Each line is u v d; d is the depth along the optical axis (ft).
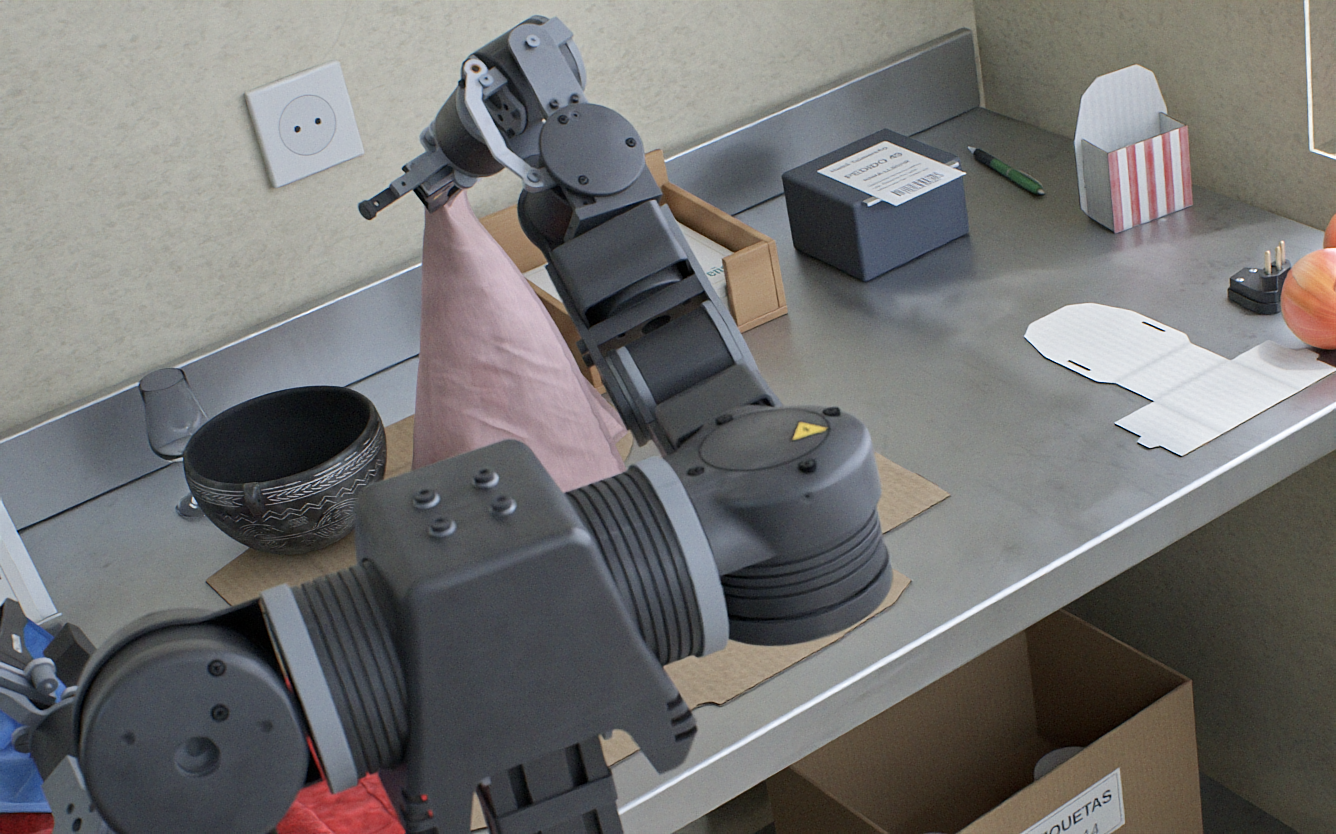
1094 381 5.823
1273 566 7.382
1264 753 7.893
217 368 6.155
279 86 6.052
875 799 7.744
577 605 3.504
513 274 5.334
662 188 6.708
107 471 6.076
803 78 7.099
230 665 3.390
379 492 3.627
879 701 4.989
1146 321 6.037
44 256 5.876
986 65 7.478
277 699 3.422
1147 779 7.296
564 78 4.480
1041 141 7.119
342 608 3.488
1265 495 7.253
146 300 6.085
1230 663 7.825
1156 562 7.928
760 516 3.607
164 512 5.966
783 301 6.365
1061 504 5.368
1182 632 7.985
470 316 5.287
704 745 4.794
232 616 3.613
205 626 3.552
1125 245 6.438
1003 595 5.103
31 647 5.473
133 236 5.998
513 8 6.411
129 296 6.053
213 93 5.982
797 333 6.284
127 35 5.791
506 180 6.604
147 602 5.603
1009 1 7.228
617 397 4.323
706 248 6.487
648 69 6.750
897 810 7.835
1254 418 5.562
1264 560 7.408
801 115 7.004
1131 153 6.406
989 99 7.547
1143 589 8.070
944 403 5.845
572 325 6.072
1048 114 7.318
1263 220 6.442
